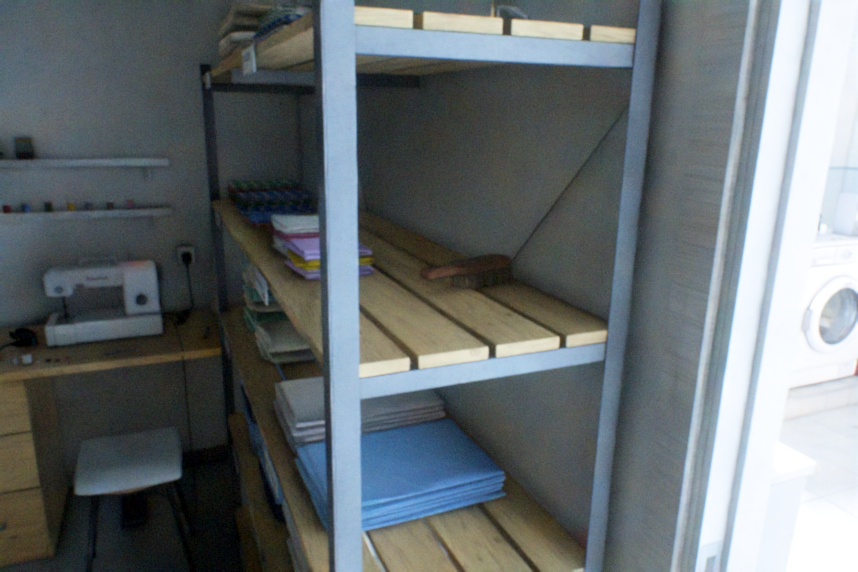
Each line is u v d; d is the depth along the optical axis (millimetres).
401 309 993
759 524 867
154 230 2707
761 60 698
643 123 840
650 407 911
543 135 1096
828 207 4305
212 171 2161
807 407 3615
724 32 725
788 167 728
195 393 2952
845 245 3514
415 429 1357
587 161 981
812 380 3705
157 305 2510
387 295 1069
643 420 927
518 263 1211
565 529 1114
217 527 2572
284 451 1355
